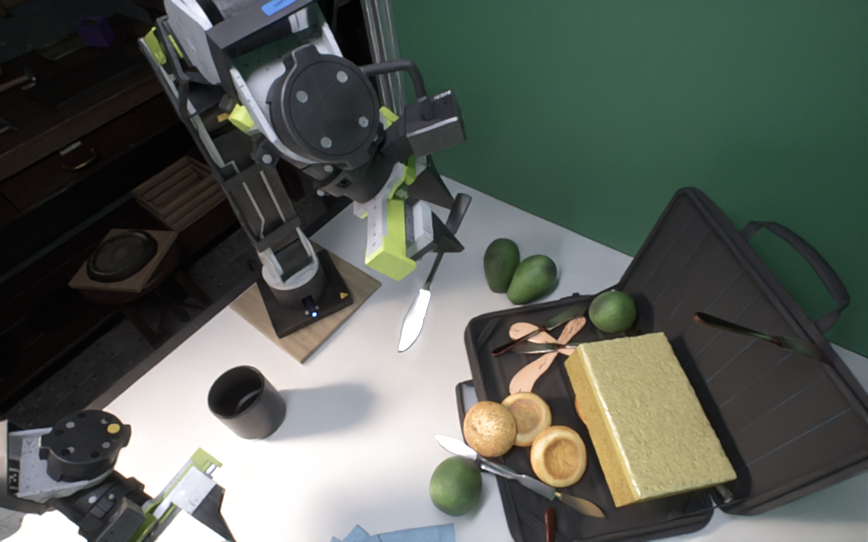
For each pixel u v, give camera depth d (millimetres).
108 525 417
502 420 606
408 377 734
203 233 1987
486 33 728
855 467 422
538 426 623
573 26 635
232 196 576
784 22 492
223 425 710
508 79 759
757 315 516
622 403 566
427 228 368
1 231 1867
